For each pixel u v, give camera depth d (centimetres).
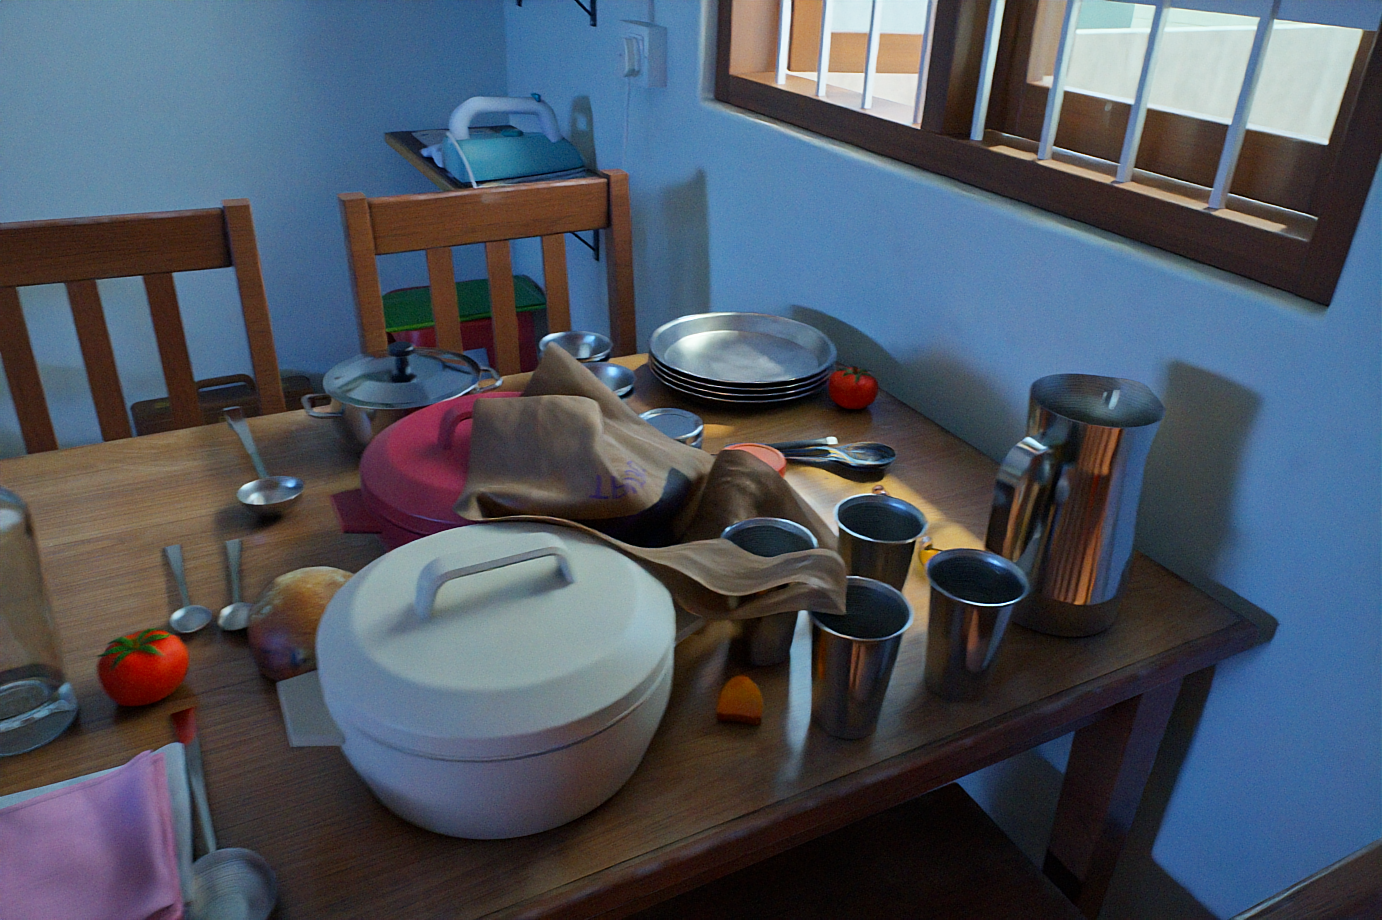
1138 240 97.8
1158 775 104.0
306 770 68.8
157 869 57.5
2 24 193.7
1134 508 80.3
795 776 69.8
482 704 58.8
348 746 62.4
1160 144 101.2
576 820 65.8
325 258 239.4
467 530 74.0
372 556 91.4
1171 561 97.5
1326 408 81.3
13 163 203.8
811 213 139.9
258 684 76.2
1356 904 42.3
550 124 192.2
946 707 76.3
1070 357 103.8
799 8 154.8
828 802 68.5
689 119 165.6
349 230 134.5
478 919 59.3
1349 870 43.8
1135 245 97.0
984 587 77.9
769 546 81.1
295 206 231.5
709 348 130.7
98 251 125.0
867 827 104.4
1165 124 100.3
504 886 61.2
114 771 67.2
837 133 136.5
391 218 137.2
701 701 76.1
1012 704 76.9
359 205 134.2
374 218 136.1
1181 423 93.6
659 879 63.6
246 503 94.2
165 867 57.8
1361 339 77.9
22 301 214.7
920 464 110.0
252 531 94.4
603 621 65.0
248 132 220.7
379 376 106.4
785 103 146.0
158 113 211.5
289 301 239.8
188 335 232.7
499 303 149.0
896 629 72.3
